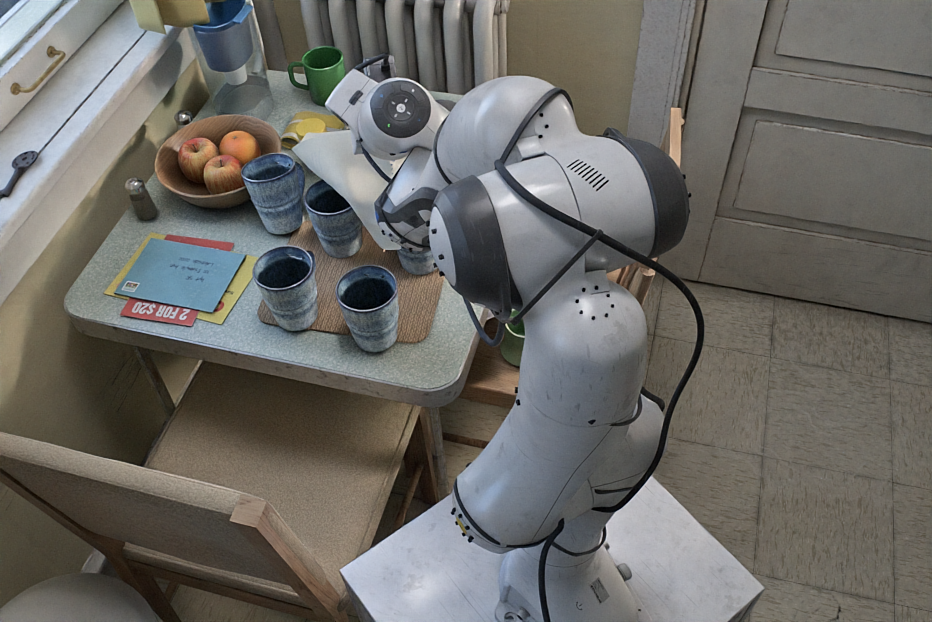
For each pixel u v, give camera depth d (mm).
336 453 1555
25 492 1192
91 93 1485
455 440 1880
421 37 1758
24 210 1311
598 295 697
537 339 710
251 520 1004
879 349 2239
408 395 1334
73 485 1081
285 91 1791
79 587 1301
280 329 1394
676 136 1464
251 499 1018
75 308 1438
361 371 1336
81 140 1410
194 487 1034
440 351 1355
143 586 1550
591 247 684
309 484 1513
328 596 1331
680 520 1249
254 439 1584
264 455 1565
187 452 1559
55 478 1078
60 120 1436
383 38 1869
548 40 1910
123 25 1613
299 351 1365
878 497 1975
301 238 1514
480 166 767
